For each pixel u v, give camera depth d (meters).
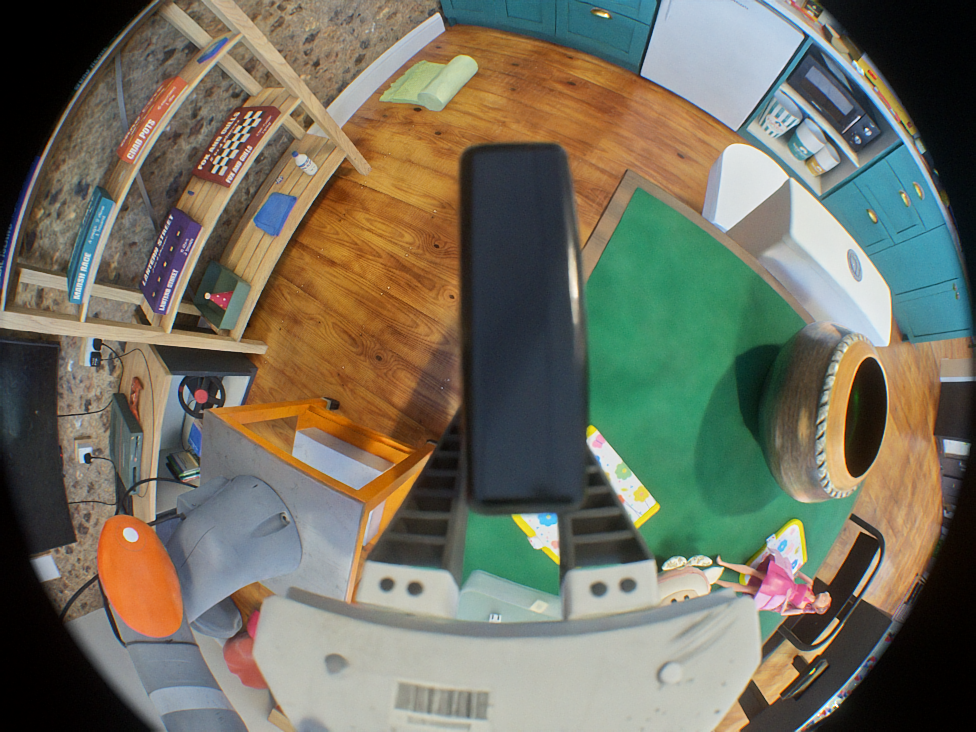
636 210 0.395
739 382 0.371
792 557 0.331
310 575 0.550
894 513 0.743
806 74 0.395
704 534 0.369
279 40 0.636
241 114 0.664
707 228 0.384
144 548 0.214
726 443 0.371
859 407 0.250
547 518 0.391
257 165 1.037
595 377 0.397
